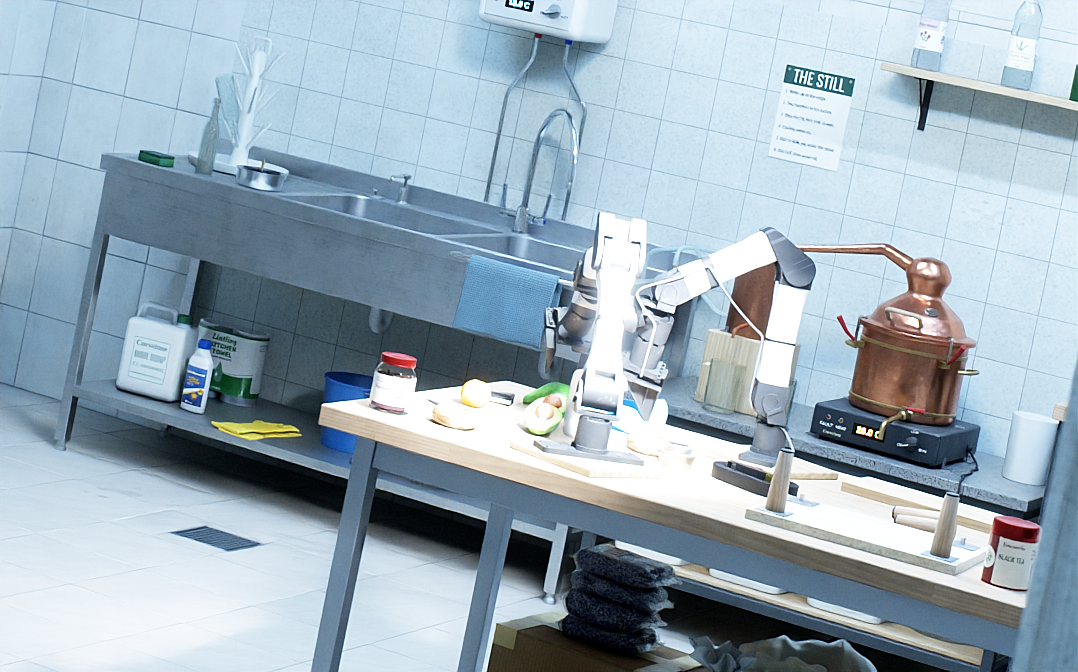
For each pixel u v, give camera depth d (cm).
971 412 816.3
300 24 923.2
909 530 525.4
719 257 571.3
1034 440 769.2
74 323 956.3
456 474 541.7
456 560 835.8
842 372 834.4
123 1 954.7
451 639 744.1
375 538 844.0
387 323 871.7
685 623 812.0
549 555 866.3
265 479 896.4
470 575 820.1
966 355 779.9
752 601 777.5
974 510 558.9
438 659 721.7
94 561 753.0
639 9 870.1
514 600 800.1
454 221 883.0
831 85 840.7
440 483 543.1
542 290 800.1
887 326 776.2
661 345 572.4
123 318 947.6
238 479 888.6
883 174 832.3
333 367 910.6
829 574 507.5
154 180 867.2
